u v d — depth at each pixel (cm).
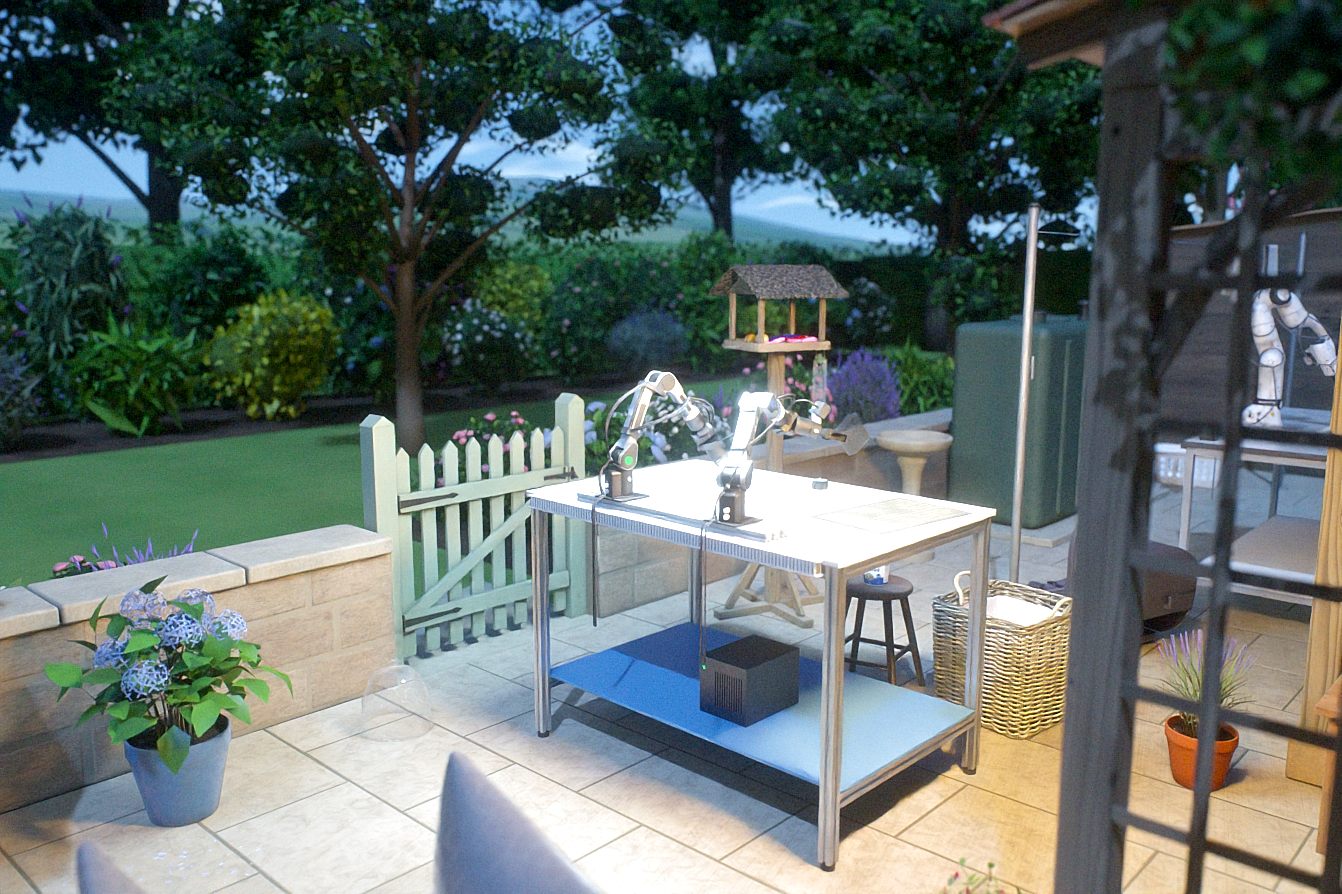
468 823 193.3
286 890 293.3
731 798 344.4
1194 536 683.5
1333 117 151.3
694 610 441.5
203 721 304.8
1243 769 365.2
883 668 413.9
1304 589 169.6
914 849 314.5
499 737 388.4
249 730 391.8
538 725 388.8
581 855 310.8
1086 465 190.7
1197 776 183.0
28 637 333.6
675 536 322.7
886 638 413.2
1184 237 922.1
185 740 306.5
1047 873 302.1
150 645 305.5
